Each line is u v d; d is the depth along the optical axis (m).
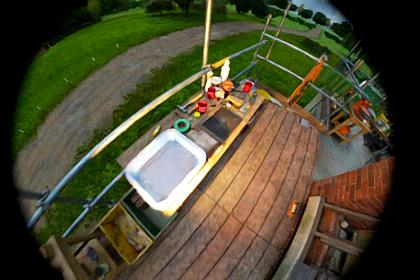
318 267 0.704
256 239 1.264
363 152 1.985
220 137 0.903
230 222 1.359
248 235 1.288
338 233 0.856
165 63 7.537
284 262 0.953
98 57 8.642
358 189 0.816
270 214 1.406
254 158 1.775
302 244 0.941
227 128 0.945
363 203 0.732
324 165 1.771
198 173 0.781
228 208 1.438
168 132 0.745
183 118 0.988
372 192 0.644
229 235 1.288
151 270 1.050
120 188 3.624
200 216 1.382
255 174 1.661
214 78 1.125
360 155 1.932
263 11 23.229
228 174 1.645
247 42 10.828
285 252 1.231
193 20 15.873
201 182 1.578
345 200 0.907
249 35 12.555
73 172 0.542
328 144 2.002
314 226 0.998
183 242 1.232
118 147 4.385
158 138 0.718
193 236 1.270
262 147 1.872
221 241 1.254
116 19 25.923
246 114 1.047
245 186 1.575
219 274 1.071
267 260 1.138
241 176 1.638
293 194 1.531
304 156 1.834
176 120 0.975
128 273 0.997
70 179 0.535
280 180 1.627
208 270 1.092
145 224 1.121
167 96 0.857
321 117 2.347
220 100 1.113
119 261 1.051
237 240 1.261
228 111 1.033
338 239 0.763
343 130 1.815
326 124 2.010
